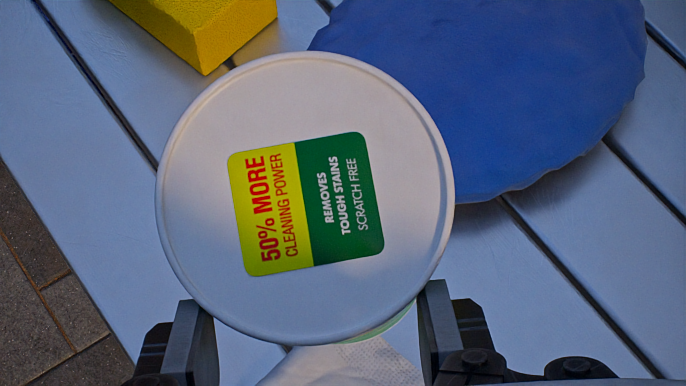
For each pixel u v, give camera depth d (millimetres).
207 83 694
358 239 249
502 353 599
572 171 654
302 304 248
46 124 684
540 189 648
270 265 249
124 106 688
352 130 253
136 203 654
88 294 628
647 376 590
